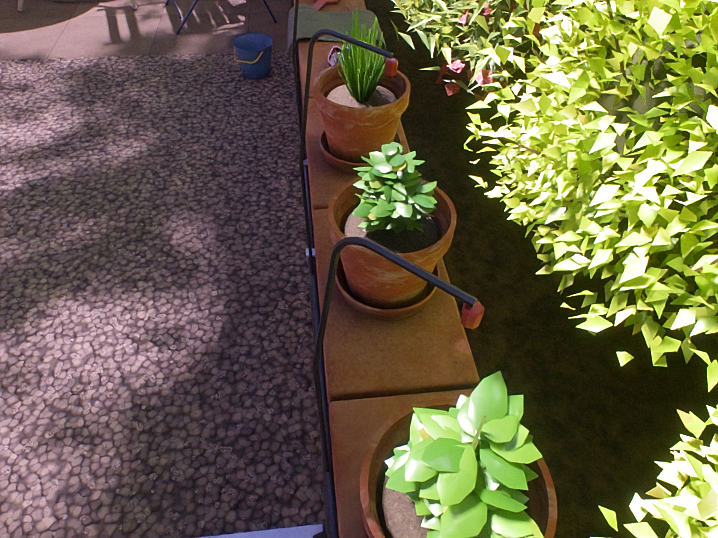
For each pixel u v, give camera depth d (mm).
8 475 1037
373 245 350
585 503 1023
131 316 1304
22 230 1499
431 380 629
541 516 420
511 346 1266
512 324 1310
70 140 1797
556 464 1074
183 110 1939
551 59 1001
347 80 807
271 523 988
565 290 1389
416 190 585
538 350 1260
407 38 1633
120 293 1351
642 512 687
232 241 1487
